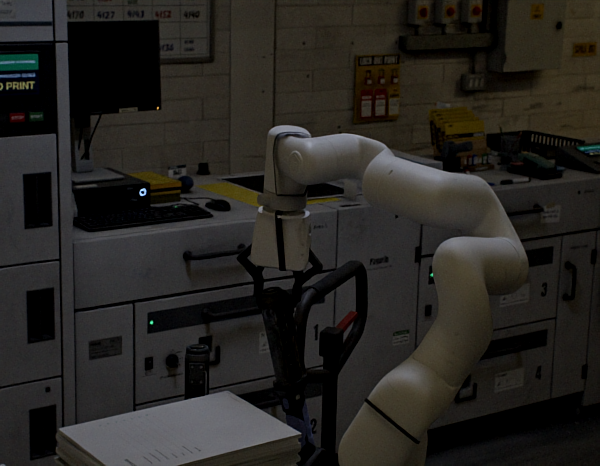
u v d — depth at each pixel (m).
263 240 2.109
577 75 7.564
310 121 6.520
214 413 1.923
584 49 7.543
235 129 6.262
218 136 6.219
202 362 2.010
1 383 3.583
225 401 1.974
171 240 3.818
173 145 6.086
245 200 4.264
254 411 1.935
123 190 4.000
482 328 1.753
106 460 1.747
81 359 3.729
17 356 3.593
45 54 3.448
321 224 4.133
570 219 4.801
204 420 1.895
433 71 6.922
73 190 3.902
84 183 4.007
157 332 3.859
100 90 4.015
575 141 5.342
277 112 6.389
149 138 6.002
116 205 3.997
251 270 2.145
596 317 5.015
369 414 1.776
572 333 4.955
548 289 4.824
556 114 7.535
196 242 3.870
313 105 6.508
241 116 6.266
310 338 4.209
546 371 4.916
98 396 3.789
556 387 4.969
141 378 3.862
